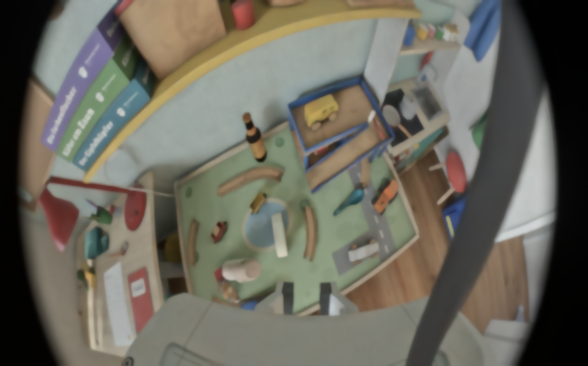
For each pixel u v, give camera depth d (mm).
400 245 568
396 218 600
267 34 233
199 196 708
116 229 509
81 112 133
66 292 320
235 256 622
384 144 559
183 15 177
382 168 666
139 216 494
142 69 197
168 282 1092
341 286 556
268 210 663
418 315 66
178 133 546
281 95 639
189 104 483
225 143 716
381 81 576
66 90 90
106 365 402
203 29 211
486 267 789
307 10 243
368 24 482
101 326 369
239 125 671
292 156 719
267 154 732
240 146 730
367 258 573
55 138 104
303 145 567
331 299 115
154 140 504
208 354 58
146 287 426
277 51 480
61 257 354
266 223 649
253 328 77
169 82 226
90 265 465
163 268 545
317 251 602
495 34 290
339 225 620
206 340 65
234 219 665
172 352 55
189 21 189
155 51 189
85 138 169
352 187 656
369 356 55
